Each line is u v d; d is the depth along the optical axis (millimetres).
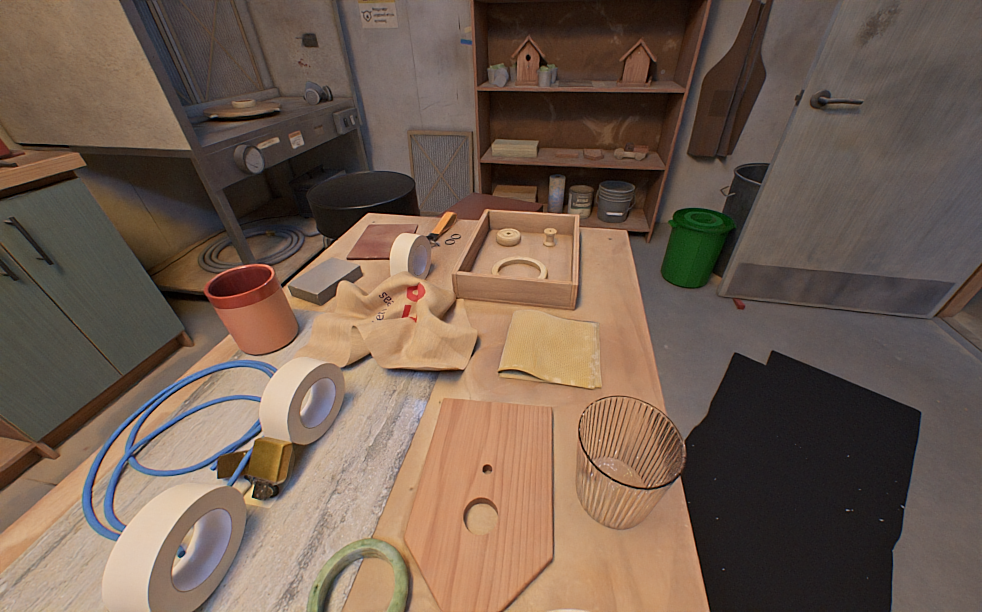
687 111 2352
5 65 1345
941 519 1114
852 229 1682
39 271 1210
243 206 2685
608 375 475
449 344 494
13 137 1532
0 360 1143
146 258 2088
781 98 2225
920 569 1013
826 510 1129
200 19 1946
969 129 1393
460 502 338
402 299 541
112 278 1410
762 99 2245
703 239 1903
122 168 1934
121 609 245
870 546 1051
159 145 1425
